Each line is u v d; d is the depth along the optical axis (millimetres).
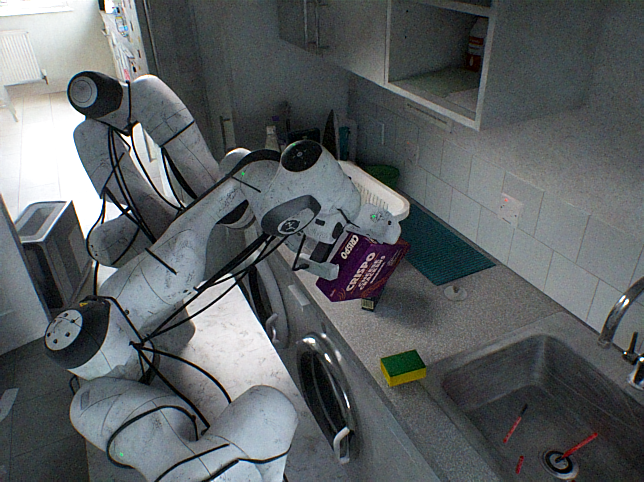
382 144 2142
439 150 1802
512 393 1423
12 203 4072
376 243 1100
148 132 1193
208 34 2162
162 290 892
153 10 2283
